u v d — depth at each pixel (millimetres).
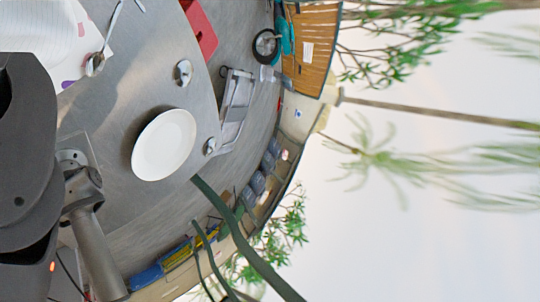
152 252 1425
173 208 1292
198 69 404
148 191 463
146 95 423
